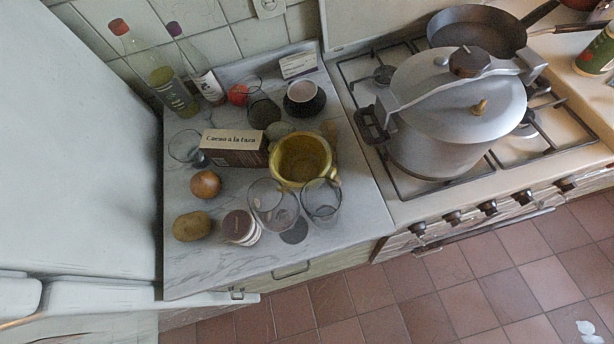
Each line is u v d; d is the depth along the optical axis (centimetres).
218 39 72.1
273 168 56.2
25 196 38.4
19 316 34.2
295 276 99.8
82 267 43.7
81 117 53.0
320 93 74.8
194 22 66.7
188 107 75.4
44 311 37.4
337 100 74.5
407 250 114.1
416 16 78.3
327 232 58.0
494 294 121.6
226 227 52.8
